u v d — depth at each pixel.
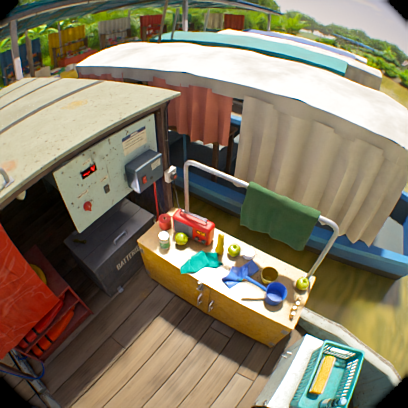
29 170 0.766
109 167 1.157
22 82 2.286
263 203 1.176
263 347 1.466
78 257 1.503
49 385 1.062
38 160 0.815
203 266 1.396
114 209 1.854
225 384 1.263
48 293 1.025
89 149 1.002
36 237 2.090
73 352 1.328
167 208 1.888
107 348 1.406
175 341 1.503
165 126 1.425
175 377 1.296
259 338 1.394
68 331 1.378
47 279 1.259
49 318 1.208
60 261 1.921
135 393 1.173
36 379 1.030
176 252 1.467
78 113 1.146
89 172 1.051
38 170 0.773
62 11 5.329
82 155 0.979
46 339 1.233
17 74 2.853
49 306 1.046
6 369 0.781
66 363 1.245
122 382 1.224
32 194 2.572
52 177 2.206
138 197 2.168
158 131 1.458
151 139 1.348
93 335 1.465
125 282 1.823
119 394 1.148
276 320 1.141
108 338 1.469
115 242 1.599
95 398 1.086
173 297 1.785
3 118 1.275
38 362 1.181
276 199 1.126
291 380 0.927
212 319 1.643
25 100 1.528
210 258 1.431
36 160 0.816
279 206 1.129
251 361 1.389
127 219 1.783
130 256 1.756
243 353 1.438
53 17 5.640
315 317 1.454
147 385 1.231
